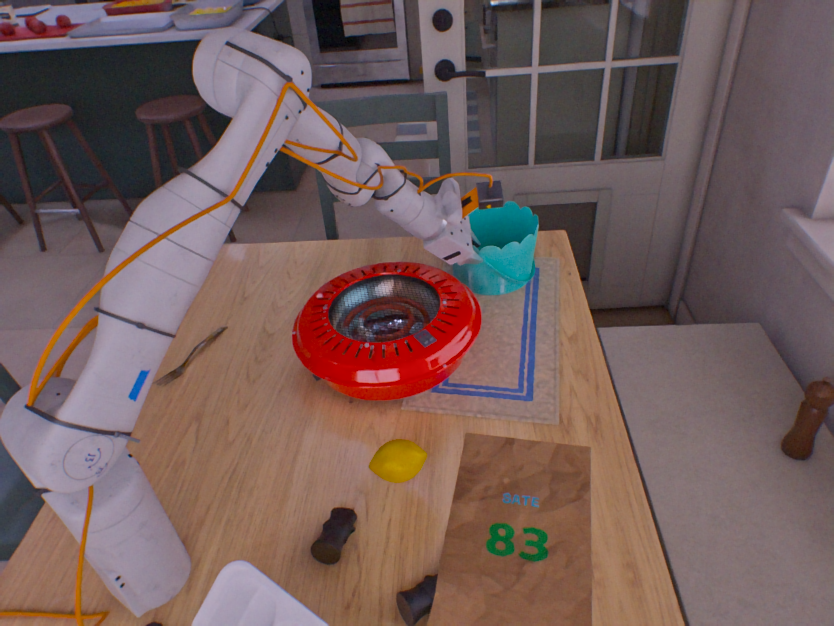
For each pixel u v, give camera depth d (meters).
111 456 0.619
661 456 1.263
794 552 1.079
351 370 0.960
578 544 0.794
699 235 2.071
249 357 1.145
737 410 1.347
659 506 1.170
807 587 1.028
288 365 1.119
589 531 0.808
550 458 0.908
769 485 1.190
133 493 0.677
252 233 3.106
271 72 0.611
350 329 1.139
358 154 0.869
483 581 0.762
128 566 0.709
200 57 0.627
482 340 1.129
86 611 0.771
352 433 0.976
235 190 0.618
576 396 1.006
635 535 0.800
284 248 1.459
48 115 2.826
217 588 0.677
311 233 3.063
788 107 1.486
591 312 2.396
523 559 0.783
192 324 1.241
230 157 0.612
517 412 0.982
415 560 0.794
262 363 1.129
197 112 2.760
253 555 0.817
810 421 1.173
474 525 0.827
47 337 2.521
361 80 4.883
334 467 0.924
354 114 1.744
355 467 0.922
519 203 2.106
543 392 1.013
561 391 1.017
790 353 1.514
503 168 2.043
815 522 1.122
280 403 1.042
